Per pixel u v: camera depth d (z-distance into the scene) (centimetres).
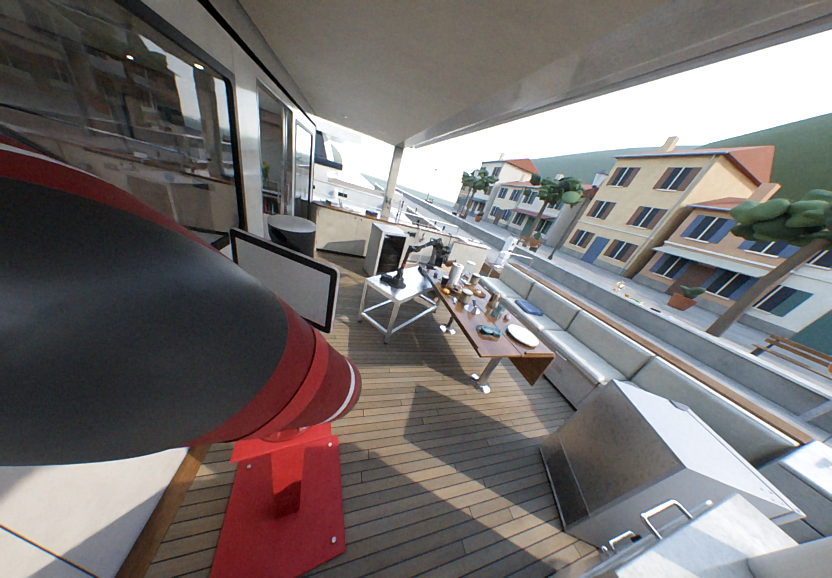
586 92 95.7
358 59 113.9
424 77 110.7
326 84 167.7
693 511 64.8
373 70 120.7
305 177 352.1
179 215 297.4
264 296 12.4
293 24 100.8
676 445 93.2
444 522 111.2
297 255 38.6
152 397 8.0
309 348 17.4
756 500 82.4
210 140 297.5
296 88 206.0
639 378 198.4
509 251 653.5
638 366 200.5
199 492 96.8
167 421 8.9
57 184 7.0
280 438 57.1
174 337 8.1
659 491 92.3
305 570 85.9
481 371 222.3
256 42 121.9
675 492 90.4
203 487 98.4
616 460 108.9
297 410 17.8
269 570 83.6
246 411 12.8
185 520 89.0
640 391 123.2
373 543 98.0
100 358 6.6
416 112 165.9
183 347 8.4
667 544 46.6
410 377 189.0
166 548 82.1
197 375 9.1
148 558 79.3
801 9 46.2
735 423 148.9
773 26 50.6
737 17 46.8
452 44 80.7
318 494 106.2
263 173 321.0
